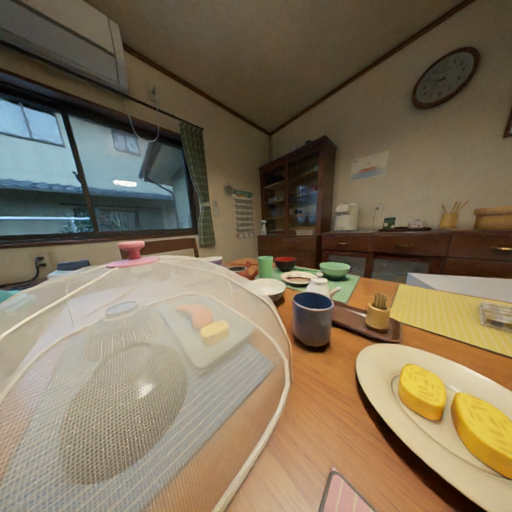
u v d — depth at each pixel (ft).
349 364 0.704
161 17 3.162
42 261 3.160
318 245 5.365
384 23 3.464
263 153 7.180
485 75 3.177
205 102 5.055
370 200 4.960
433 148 3.840
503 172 3.226
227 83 4.667
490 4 3.009
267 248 7.000
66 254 3.388
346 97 4.929
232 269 1.812
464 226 3.712
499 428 0.406
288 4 3.082
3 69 2.625
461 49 3.247
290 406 0.553
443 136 3.697
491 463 0.378
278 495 0.371
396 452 0.428
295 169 6.602
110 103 3.565
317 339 0.757
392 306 1.142
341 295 1.364
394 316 1.022
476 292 2.031
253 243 7.471
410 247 3.526
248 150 6.544
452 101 3.519
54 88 3.000
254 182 7.014
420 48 3.709
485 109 3.245
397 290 1.397
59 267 3.028
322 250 5.154
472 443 0.403
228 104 5.449
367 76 4.481
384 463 0.410
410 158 4.155
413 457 0.418
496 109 3.157
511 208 2.712
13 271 2.953
